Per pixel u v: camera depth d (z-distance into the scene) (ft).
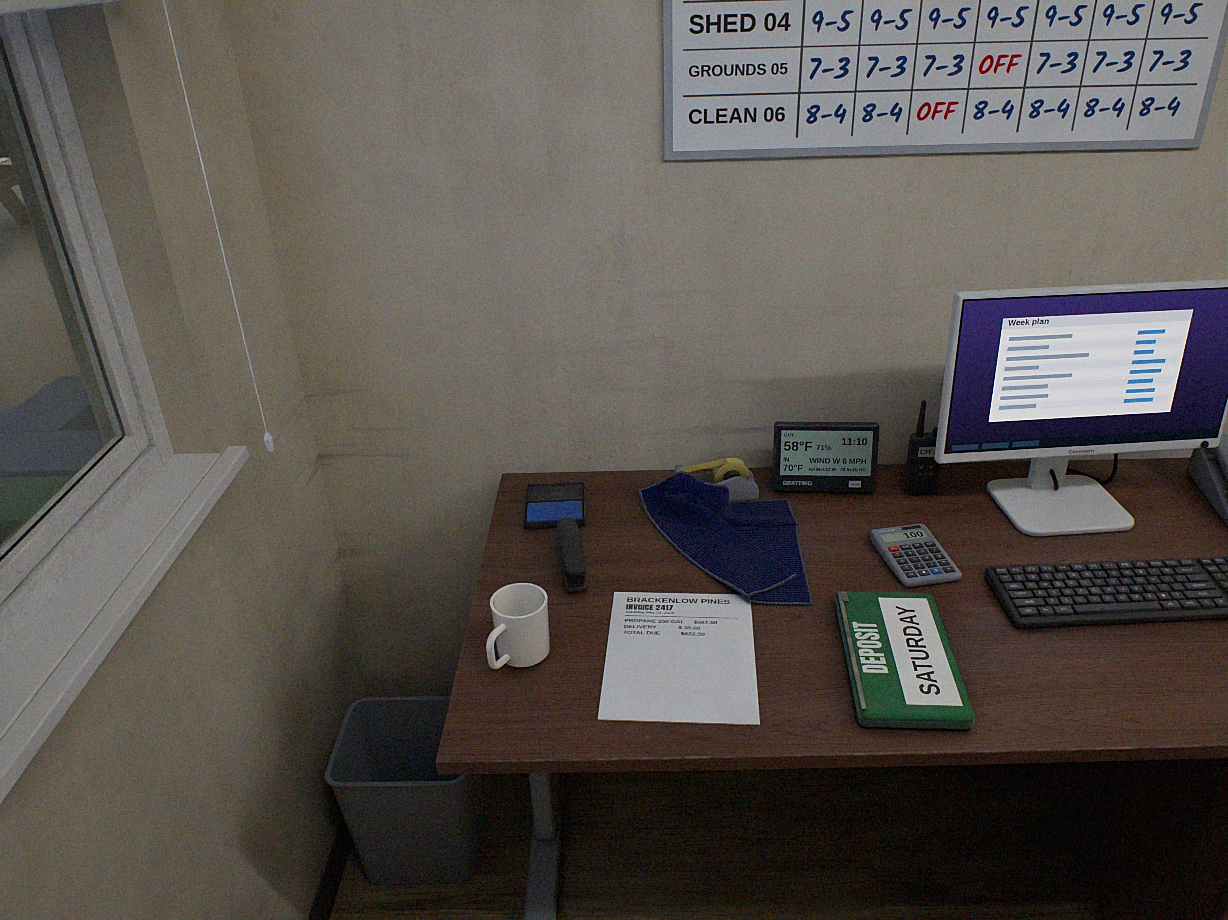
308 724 5.753
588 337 5.649
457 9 4.776
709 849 6.355
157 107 4.068
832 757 3.887
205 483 4.383
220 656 4.570
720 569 4.993
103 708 3.556
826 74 4.893
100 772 3.522
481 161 5.147
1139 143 5.051
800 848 6.338
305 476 5.813
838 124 5.015
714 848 6.360
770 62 4.866
